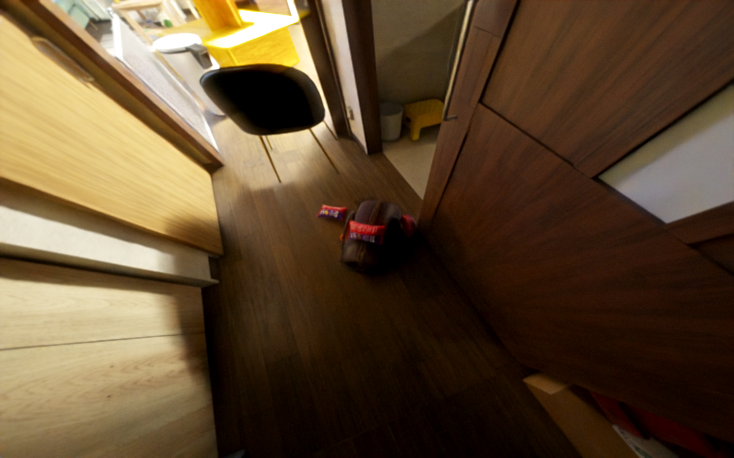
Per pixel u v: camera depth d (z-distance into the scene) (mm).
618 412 672
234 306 1166
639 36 244
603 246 393
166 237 1001
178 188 1235
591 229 392
